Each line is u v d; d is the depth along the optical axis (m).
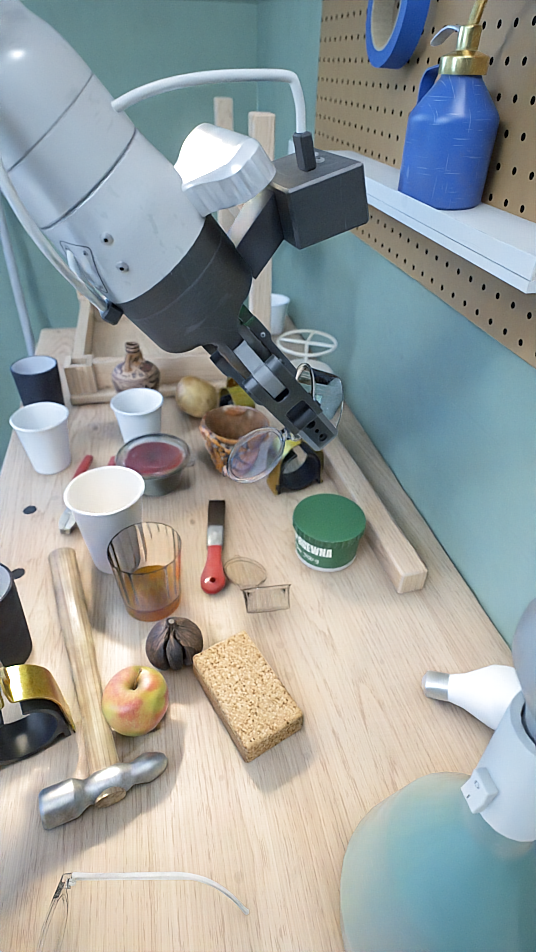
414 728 0.520
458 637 0.604
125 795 0.467
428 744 0.508
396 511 0.772
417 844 0.308
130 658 0.573
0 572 0.542
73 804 0.437
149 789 0.471
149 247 0.265
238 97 1.433
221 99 1.083
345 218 0.299
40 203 0.247
